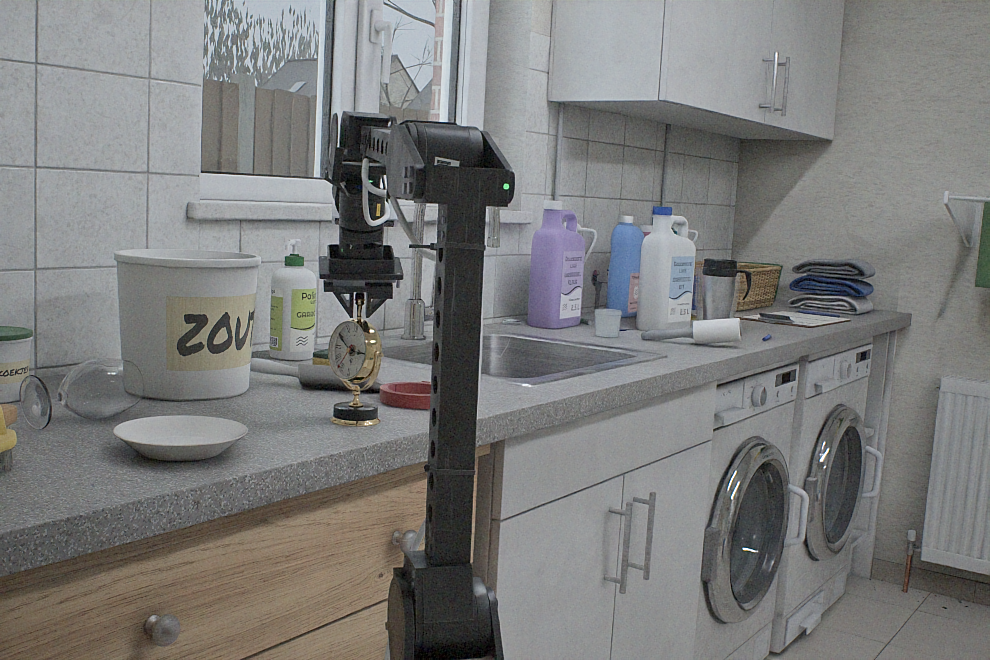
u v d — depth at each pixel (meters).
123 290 1.473
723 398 2.360
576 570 1.834
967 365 3.335
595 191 2.928
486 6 2.592
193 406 1.443
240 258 1.609
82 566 1.025
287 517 1.268
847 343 3.040
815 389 2.833
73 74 1.596
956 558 3.301
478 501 1.635
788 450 2.784
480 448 1.565
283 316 1.846
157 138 1.736
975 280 3.132
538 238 2.495
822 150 3.551
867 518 3.517
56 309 1.622
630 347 2.262
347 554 1.366
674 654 2.238
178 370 1.461
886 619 3.198
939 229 3.353
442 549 0.869
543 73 2.647
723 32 2.707
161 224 1.764
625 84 2.540
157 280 1.438
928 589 3.450
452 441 0.860
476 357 0.858
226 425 1.248
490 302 2.577
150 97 1.715
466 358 0.855
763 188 3.681
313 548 1.312
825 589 3.175
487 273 2.552
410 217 2.261
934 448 3.322
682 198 3.385
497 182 0.846
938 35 3.306
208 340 1.468
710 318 2.628
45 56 1.555
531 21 2.577
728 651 2.600
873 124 3.446
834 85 3.469
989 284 3.111
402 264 2.289
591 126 2.869
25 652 0.997
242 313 1.506
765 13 2.920
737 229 3.748
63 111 1.590
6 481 1.045
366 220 1.263
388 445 1.311
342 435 1.323
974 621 3.210
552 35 2.647
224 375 1.495
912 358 3.433
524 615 1.708
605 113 2.922
